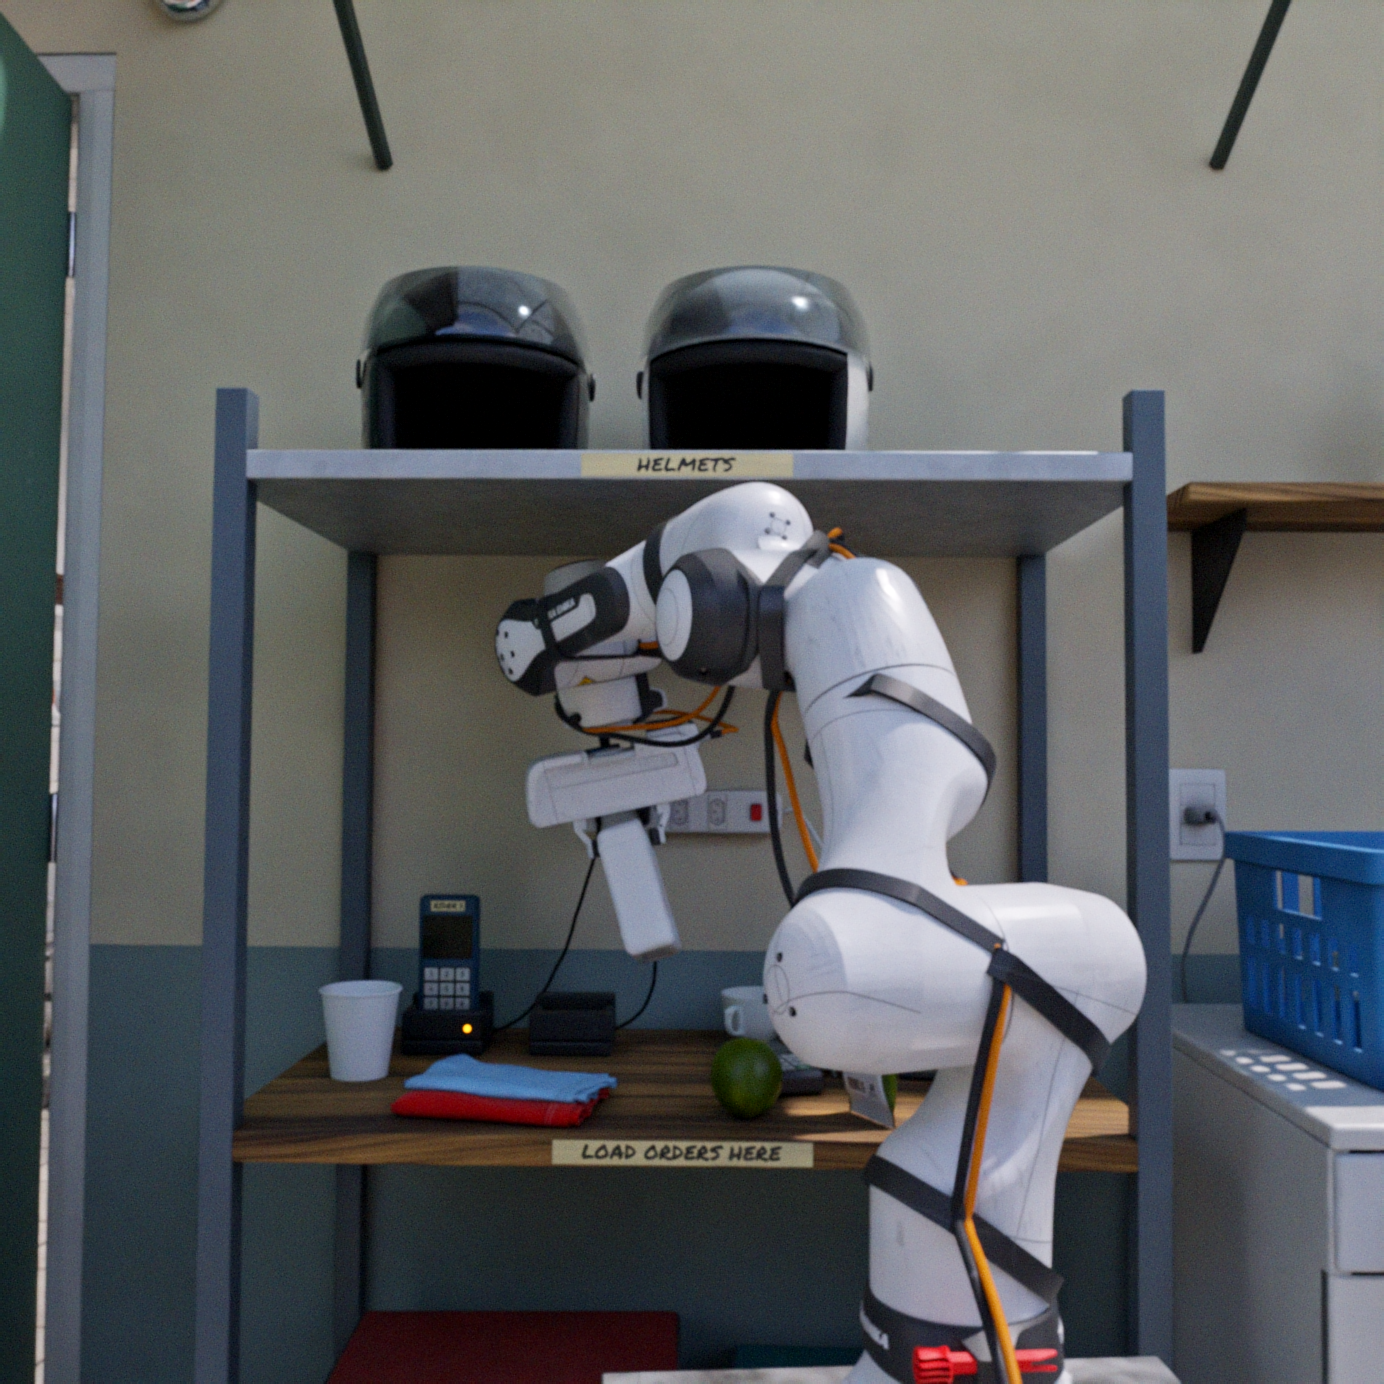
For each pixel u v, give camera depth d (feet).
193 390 5.861
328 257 5.879
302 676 5.792
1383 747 5.698
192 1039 5.725
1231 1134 4.335
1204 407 5.781
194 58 5.933
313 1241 5.675
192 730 5.789
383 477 4.171
